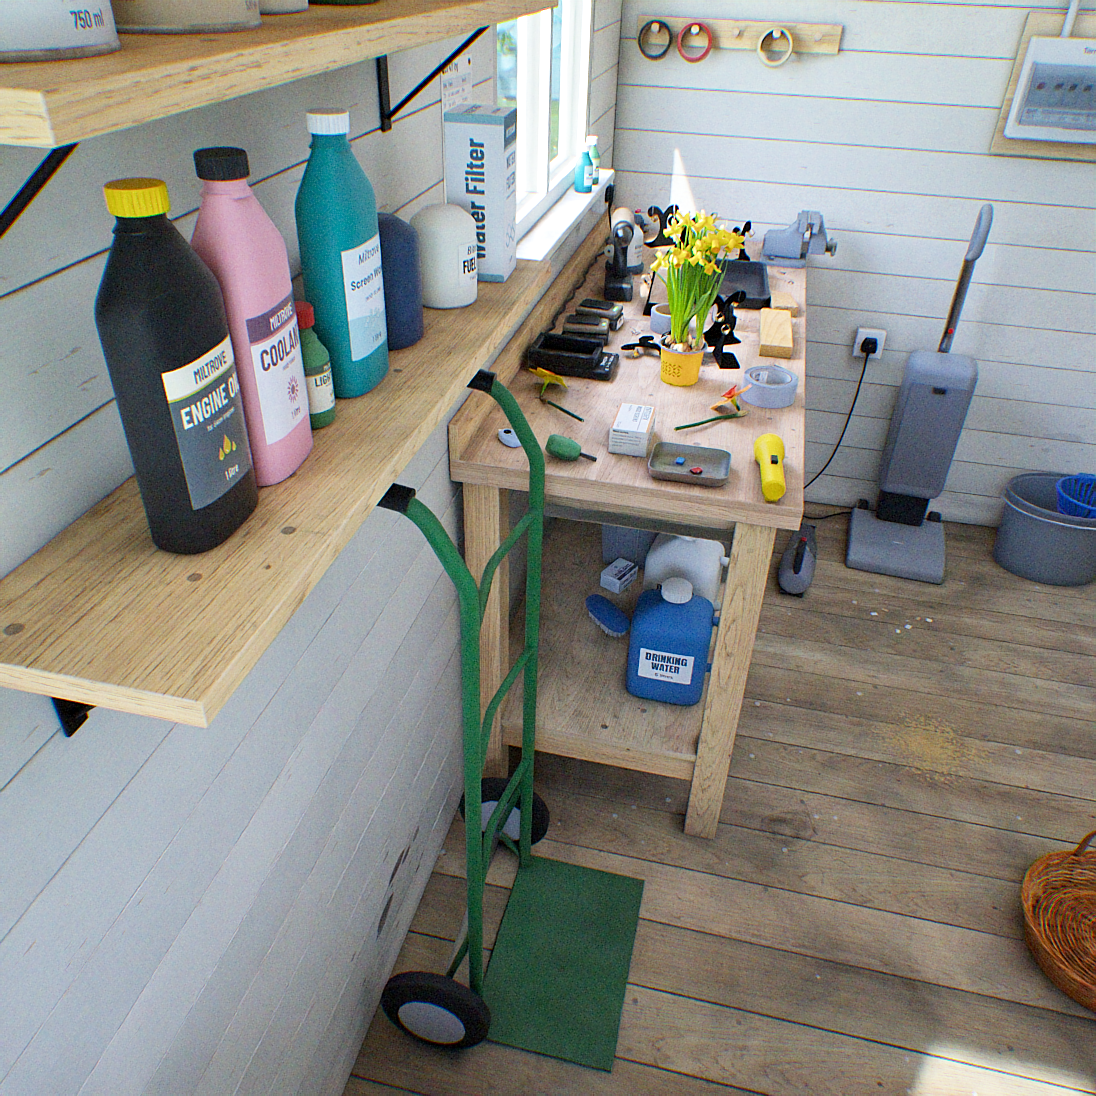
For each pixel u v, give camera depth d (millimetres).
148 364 581
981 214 2525
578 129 2361
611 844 2033
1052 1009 1747
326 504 731
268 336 693
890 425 2899
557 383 1872
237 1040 1135
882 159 2629
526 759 1767
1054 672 2554
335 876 1386
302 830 1234
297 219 804
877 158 2630
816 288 2870
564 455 1611
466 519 1717
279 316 704
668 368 1897
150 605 618
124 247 563
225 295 656
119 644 585
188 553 665
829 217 2747
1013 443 2996
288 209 947
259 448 728
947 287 2779
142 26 527
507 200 1153
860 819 2110
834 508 3254
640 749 1953
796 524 1532
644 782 2184
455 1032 1588
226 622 606
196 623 604
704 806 1997
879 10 2436
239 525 694
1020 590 2873
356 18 653
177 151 757
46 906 741
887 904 1926
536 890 1921
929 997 1759
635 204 2856
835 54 2499
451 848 2013
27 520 656
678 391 1888
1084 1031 1713
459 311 1104
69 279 660
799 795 2164
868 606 2782
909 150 2601
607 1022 1696
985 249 2696
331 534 696
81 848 774
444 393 910
